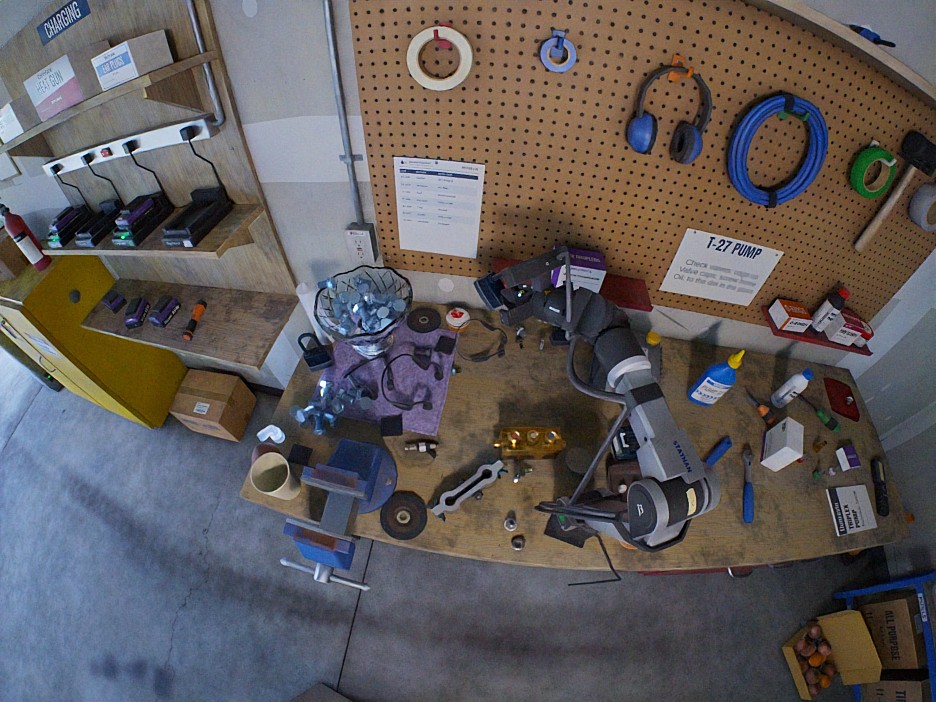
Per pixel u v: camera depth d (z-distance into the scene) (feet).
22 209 3.120
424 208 2.632
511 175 2.310
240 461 5.280
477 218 2.632
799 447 2.125
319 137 2.317
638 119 1.671
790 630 3.295
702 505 1.022
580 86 1.747
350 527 2.040
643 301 2.607
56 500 4.186
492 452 2.588
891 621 2.247
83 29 1.371
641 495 1.084
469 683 3.416
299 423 2.600
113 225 2.706
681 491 1.031
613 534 1.416
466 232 2.750
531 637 3.812
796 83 1.301
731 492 2.291
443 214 2.651
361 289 2.952
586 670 3.462
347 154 2.351
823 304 2.295
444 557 4.546
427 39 1.545
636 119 1.685
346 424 2.701
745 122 1.495
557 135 2.024
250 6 1.527
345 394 2.775
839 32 0.819
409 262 3.089
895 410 3.482
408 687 3.356
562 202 2.400
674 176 2.041
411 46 1.582
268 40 1.728
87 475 4.654
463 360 3.116
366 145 2.270
